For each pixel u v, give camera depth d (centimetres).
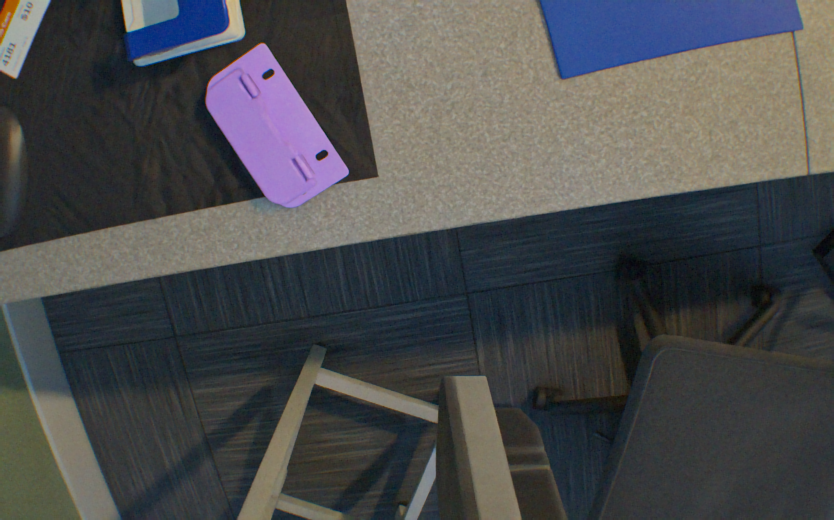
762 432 94.8
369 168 58.5
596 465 148.8
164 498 154.7
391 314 140.6
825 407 93.8
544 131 57.4
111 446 151.4
